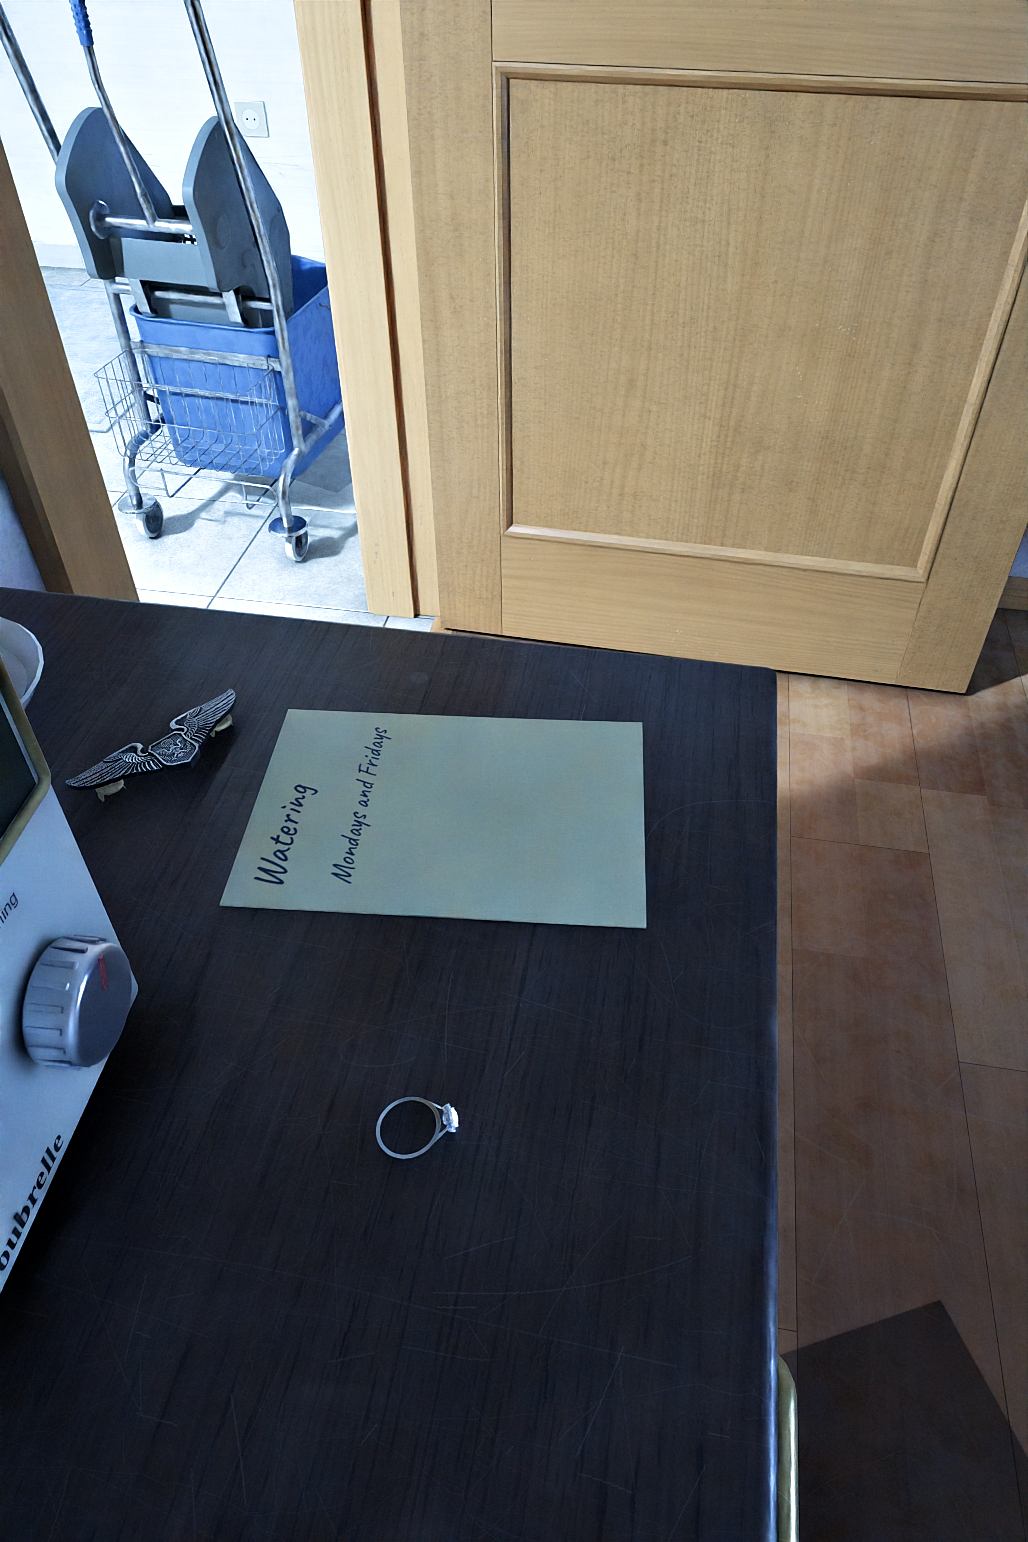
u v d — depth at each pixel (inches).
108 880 14.82
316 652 18.62
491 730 17.05
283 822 15.58
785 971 53.10
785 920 55.44
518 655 18.56
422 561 72.15
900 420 57.60
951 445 57.95
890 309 53.91
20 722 9.48
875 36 46.25
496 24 48.84
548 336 58.46
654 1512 9.46
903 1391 39.40
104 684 17.97
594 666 18.33
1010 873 57.79
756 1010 13.28
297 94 110.55
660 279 55.22
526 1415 10.02
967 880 57.43
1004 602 75.63
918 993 52.15
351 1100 12.38
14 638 18.30
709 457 61.30
